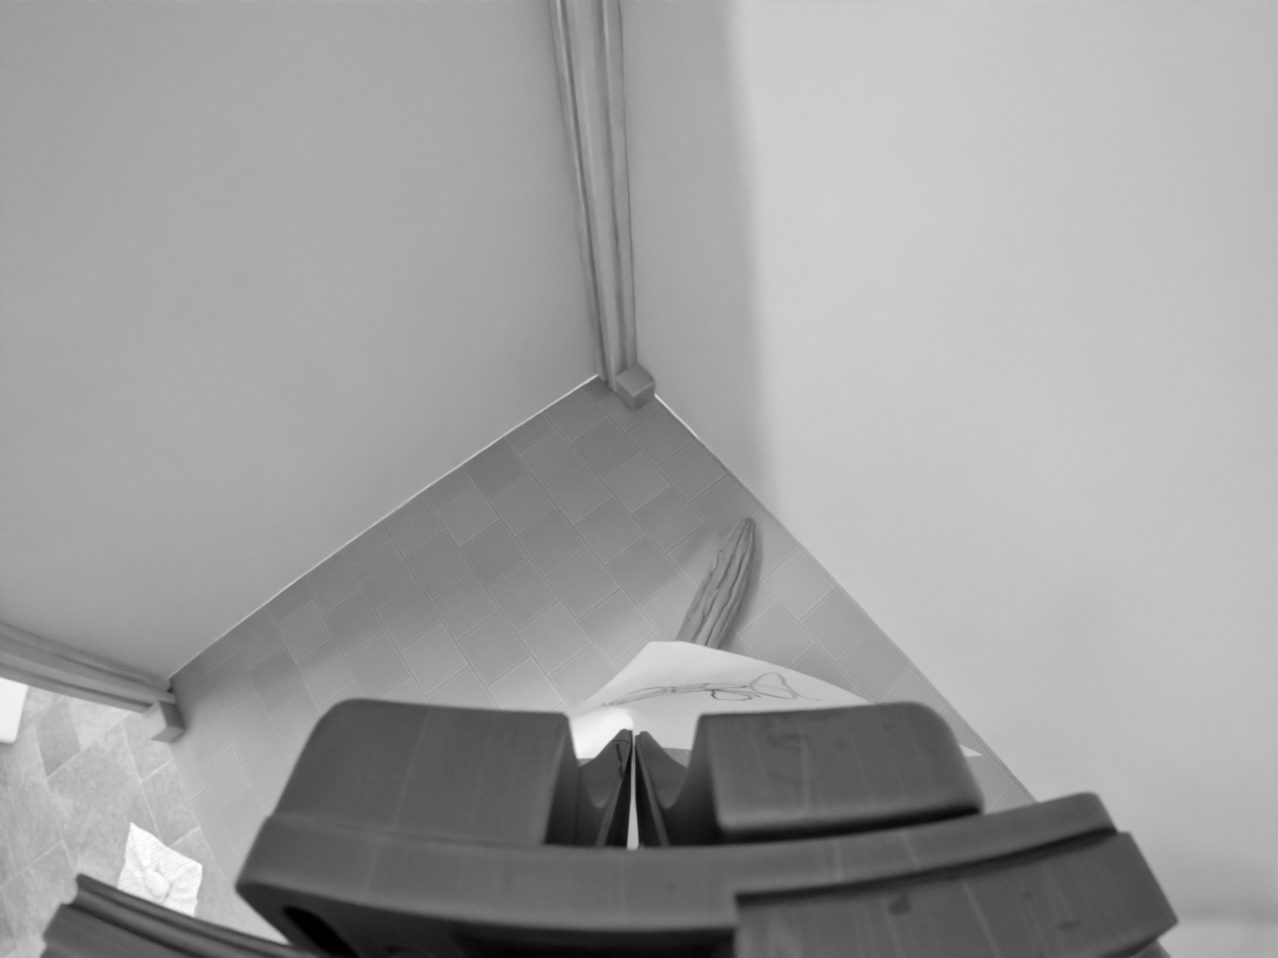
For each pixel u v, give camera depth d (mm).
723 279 368
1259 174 99
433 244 353
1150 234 140
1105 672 261
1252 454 142
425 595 490
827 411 362
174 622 411
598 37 285
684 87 279
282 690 448
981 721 405
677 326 459
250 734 428
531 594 490
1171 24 96
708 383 474
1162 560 199
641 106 318
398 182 303
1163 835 265
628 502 528
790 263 306
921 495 328
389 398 426
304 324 328
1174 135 115
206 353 290
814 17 192
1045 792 372
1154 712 238
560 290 467
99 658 363
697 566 499
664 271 423
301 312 321
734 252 341
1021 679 333
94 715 1233
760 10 208
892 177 217
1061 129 146
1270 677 164
